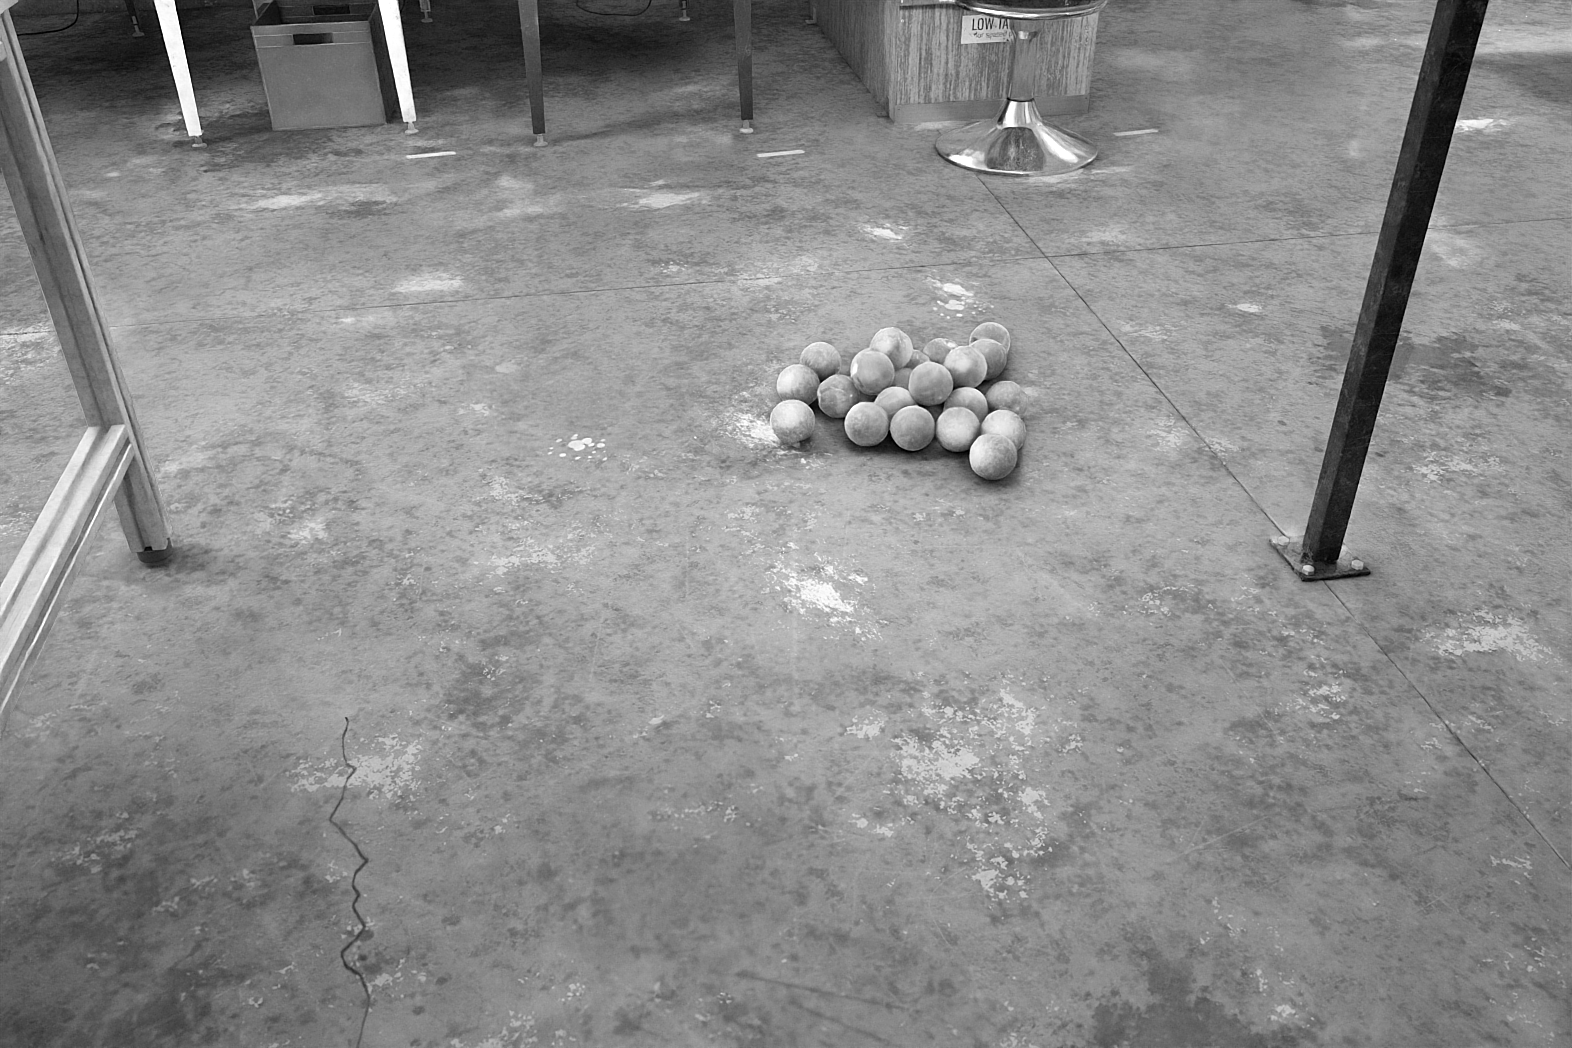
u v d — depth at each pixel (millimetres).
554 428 2198
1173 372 2341
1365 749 1545
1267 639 1716
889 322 2525
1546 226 2895
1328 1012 1251
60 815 1480
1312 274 2692
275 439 2178
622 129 3545
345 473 2086
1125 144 3394
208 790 1510
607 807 1481
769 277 2711
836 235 2897
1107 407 2237
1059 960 1303
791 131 3515
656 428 2194
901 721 1594
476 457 2122
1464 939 1319
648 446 2145
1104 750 1548
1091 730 1577
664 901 1370
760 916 1352
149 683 1667
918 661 1687
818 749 1555
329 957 1316
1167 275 2696
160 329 2535
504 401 2278
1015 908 1357
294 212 3052
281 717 1612
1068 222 2946
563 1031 1243
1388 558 1863
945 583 1825
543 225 2966
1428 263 2733
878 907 1360
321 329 2527
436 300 2633
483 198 3115
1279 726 1579
